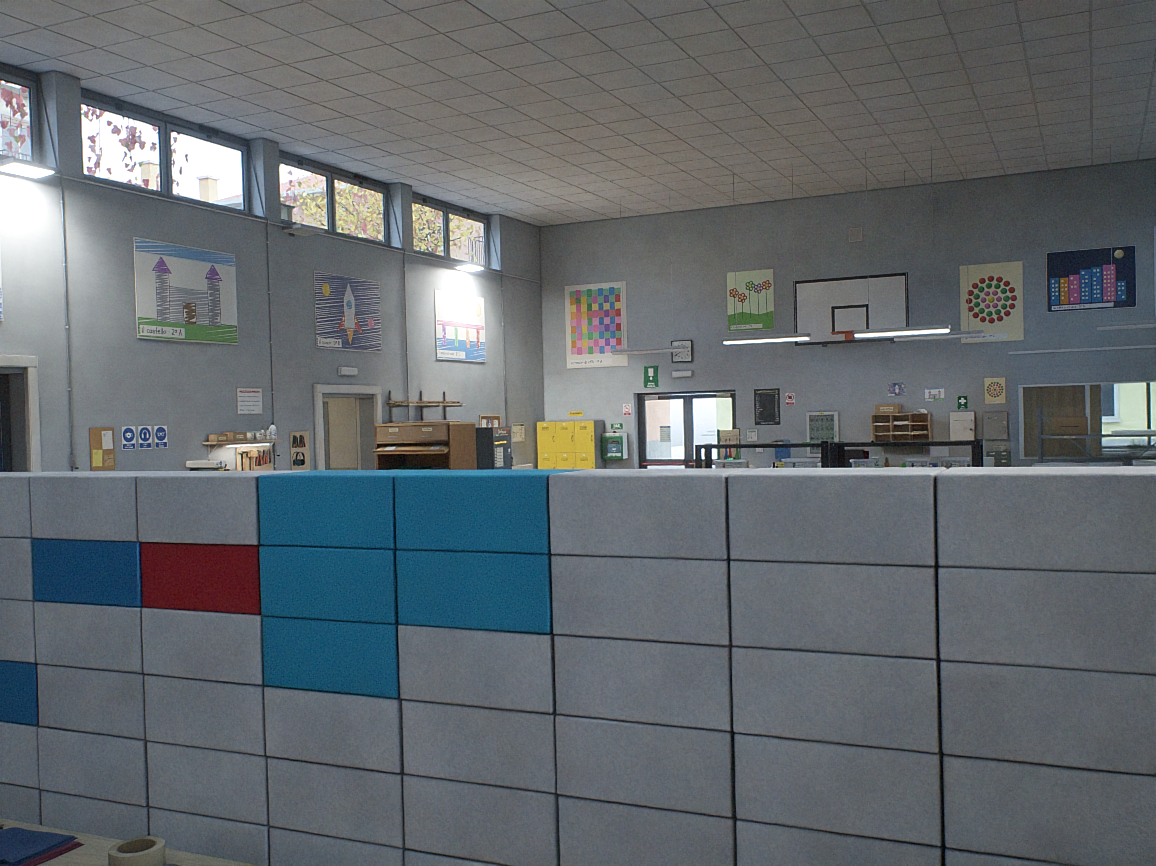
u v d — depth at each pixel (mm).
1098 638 1727
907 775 1856
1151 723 1699
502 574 2173
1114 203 16374
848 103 12799
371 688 2316
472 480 2197
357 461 15762
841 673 1896
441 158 14926
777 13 9853
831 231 18135
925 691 1838
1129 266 16308
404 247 16381
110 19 9598
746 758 1974
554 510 2120
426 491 2244
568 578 2113
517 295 19581
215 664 2495
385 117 12860
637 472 2108
